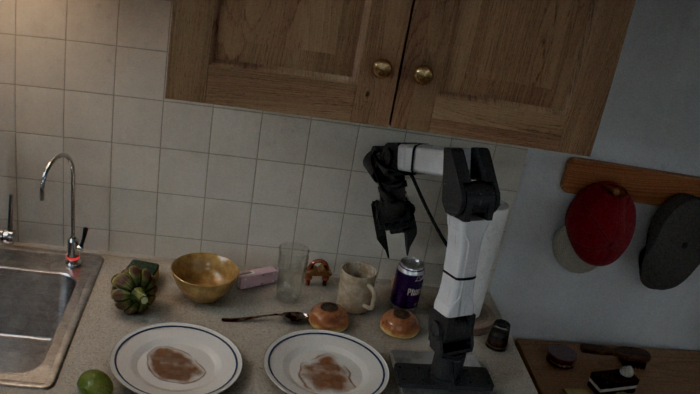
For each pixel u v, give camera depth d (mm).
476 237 1399
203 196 1698
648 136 1798
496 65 1322
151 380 1351
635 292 2013
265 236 1768
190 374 1389
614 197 1745
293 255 1802
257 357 1489
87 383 1241
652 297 2030
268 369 1429
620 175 1816
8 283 1601
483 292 1721
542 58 1327
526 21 1291
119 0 1470
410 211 1705
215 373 1405
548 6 1284
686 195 1814
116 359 1362
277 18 1229
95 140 1599
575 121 1393
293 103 1301
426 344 1651
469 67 1317
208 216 1723
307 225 1770
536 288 1958
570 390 1809
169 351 1438
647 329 2080
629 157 1818
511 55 1317
